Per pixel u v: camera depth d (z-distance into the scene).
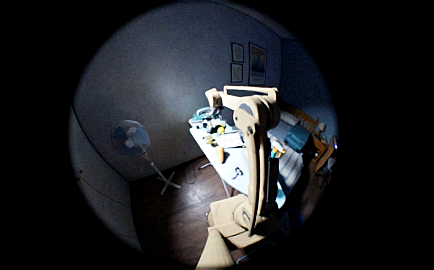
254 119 0.150
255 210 0.151
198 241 0.632
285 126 1.502
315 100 0.931
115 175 0.931
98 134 0.666
